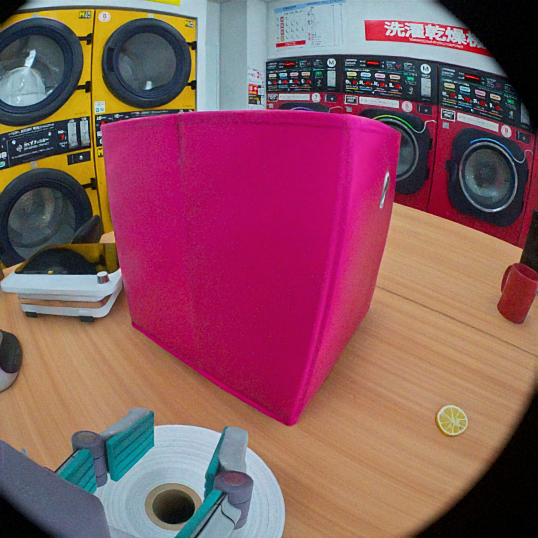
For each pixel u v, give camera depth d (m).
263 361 0.251
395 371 0.319
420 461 0.197
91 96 1.473
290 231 0.189
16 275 0.409
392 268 0.571
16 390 0.270
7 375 0.272
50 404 0.265
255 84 2.676
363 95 2.102
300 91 2.516
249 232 0.210
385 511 0.158
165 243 0.277
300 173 0.170
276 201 0.188
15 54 1.357
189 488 0.134
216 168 0.205
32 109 1.193
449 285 0.500
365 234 0.217
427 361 0.325
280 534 0.105
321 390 0.306
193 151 0.212
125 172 0.277
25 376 0.295
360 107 2.172
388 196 0.299
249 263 0.222
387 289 0.497
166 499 0.138
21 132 1.227
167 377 0.326
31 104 1.279
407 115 1.839
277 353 0.238
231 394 0.304
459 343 0.345
